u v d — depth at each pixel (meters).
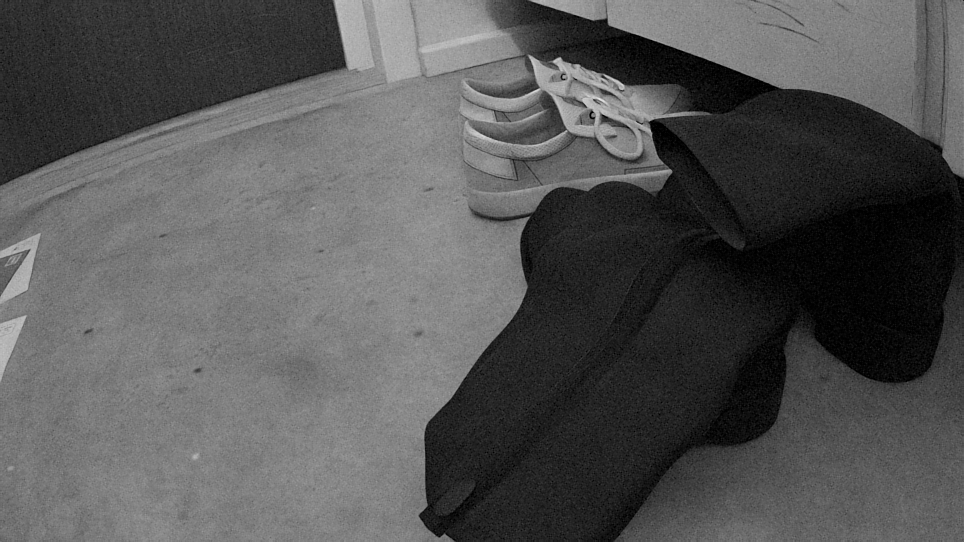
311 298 0.537
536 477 0.286
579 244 0.352
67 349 0.520
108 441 0.417
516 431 0.302
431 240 0.589
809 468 0.330
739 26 0.490
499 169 0.571
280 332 0.503
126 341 0.519
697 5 0.530
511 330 0.354
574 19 1.049
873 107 0.388
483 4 1.017
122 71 0.951
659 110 0.687
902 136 0.295
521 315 0.355
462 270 0.542
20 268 0.669
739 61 0.506
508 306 0.493
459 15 1.013
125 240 0.685
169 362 0.487
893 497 0.298
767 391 0.331
